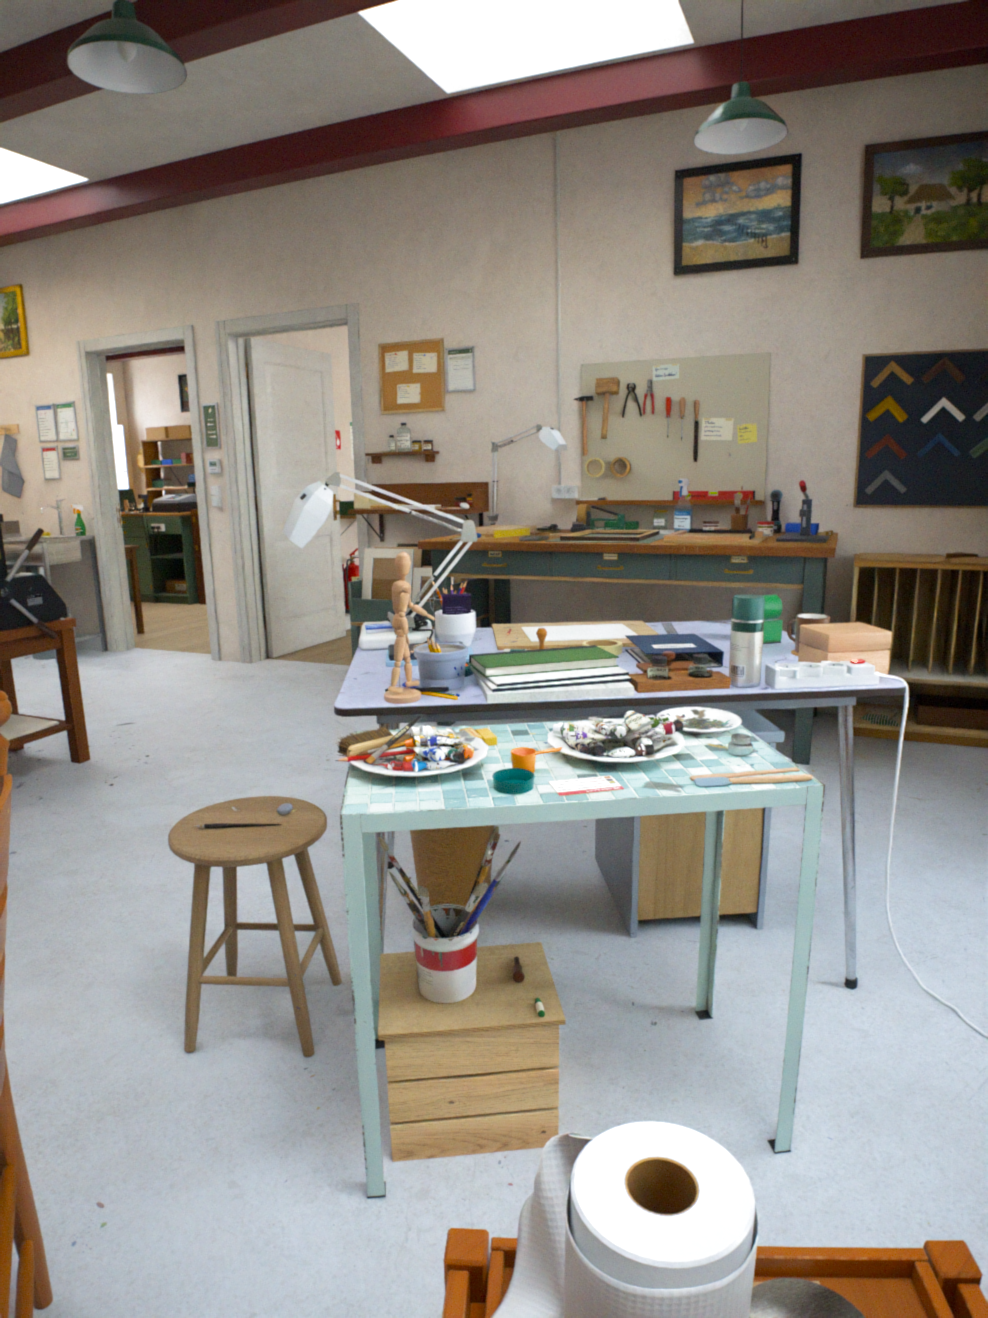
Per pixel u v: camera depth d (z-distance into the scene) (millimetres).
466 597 2160
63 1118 1544
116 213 4605
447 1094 1423
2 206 4855
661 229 3977
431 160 4349
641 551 3437
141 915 2305
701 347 4024
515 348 4391
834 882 2417
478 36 3525
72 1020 1841
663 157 3902
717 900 1760
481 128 3648
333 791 3225
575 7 3346
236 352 5170
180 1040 1775
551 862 2594
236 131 3968
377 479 4884
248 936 2193
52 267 5533
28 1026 1818
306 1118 1549
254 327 4982
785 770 1344
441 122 3712
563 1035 1777
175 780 3370
